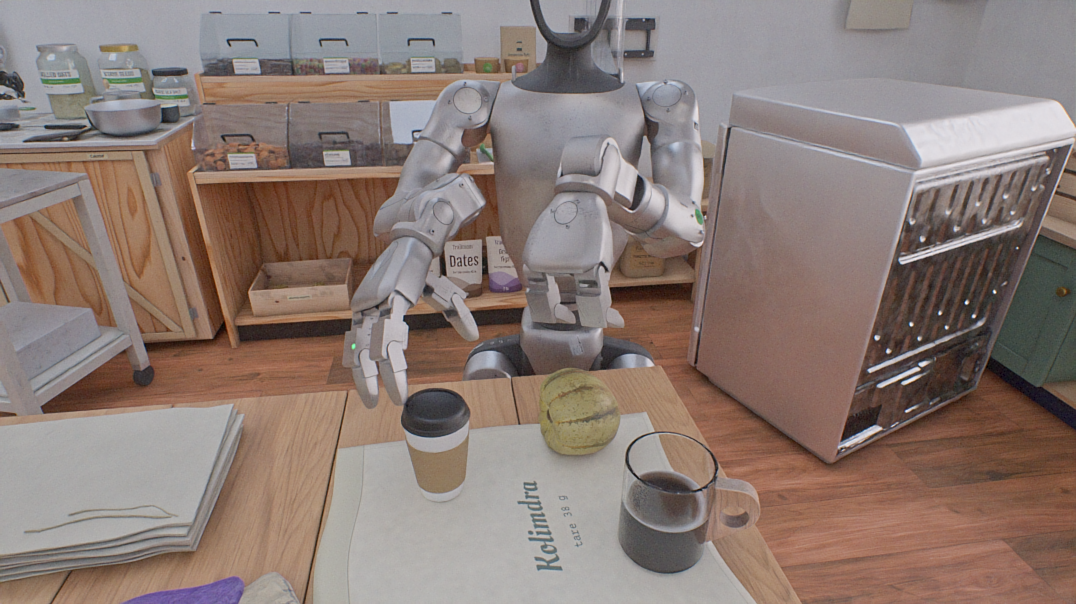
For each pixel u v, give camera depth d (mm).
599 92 813
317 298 2404
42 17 2266
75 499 580
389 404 774
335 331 2466
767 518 1640
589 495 637
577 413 641
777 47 2718
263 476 659
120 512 566
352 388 2150
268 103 2125
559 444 655
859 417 1791
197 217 2306
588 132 812
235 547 576
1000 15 2706
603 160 604
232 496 633
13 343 1778
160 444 652
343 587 537
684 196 748
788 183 1688
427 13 2313
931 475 1790
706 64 2705
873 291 1540
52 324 1879
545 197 849
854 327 1610
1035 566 1510
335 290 2403
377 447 700
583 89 812
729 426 1981
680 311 2680
